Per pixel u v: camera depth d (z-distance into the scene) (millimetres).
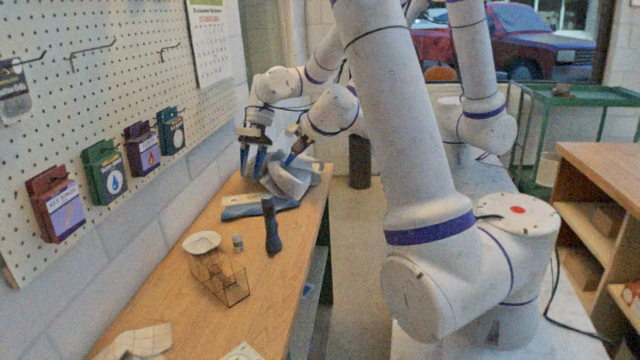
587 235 1319
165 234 938
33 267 501
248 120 1215
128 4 722
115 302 728
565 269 1511
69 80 576
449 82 3036
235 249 926
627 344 1174
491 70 1162
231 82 1325
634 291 1013
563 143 1458
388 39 545
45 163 530
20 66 453
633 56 2597
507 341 660
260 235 999
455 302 508
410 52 558
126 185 675
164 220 934
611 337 1249
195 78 1056
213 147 1239
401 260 554
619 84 2712
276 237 909
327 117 1033
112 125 695
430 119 558
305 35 2920
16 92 449
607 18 2605
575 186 1530
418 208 543
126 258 773
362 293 1985
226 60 1242
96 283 674
